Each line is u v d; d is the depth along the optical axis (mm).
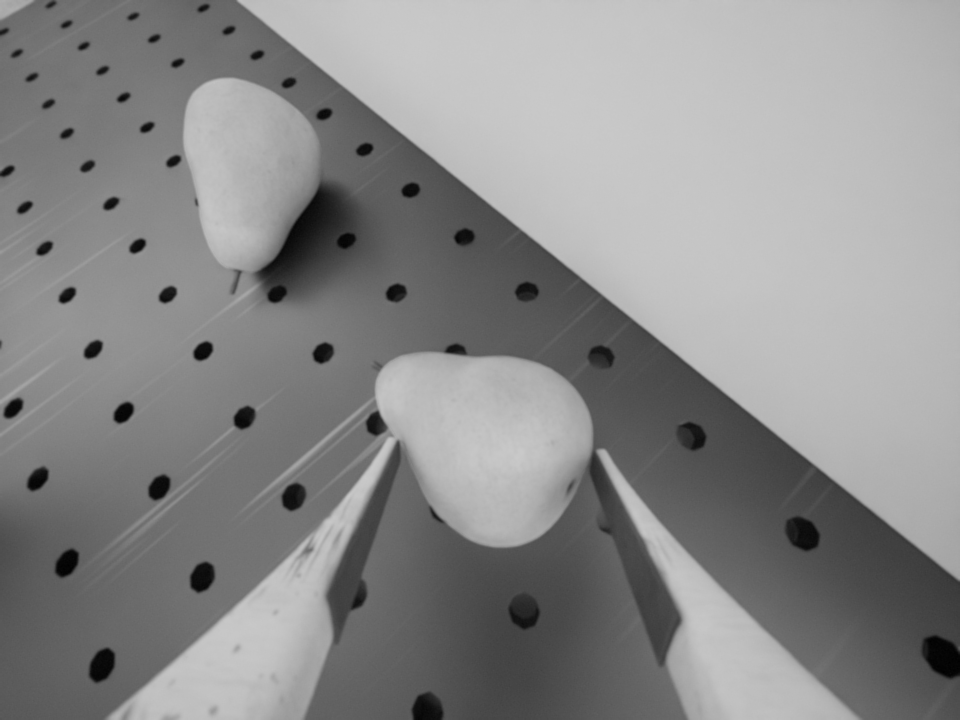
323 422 178
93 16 335
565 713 130
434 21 140
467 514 104
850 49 63
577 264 181
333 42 223
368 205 221
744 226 100
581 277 186
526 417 102
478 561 150
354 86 244
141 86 290
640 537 90
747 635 67
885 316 88
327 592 73
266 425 181
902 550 135
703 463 152
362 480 104
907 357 91
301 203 203
